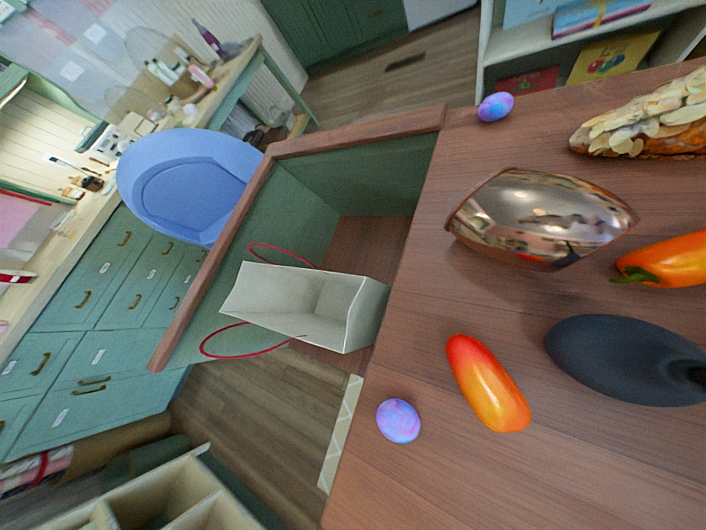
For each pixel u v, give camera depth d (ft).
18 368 2.960
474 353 0.536
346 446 0.688
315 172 1.657
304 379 3.893
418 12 6.226
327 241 2.352
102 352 3.633
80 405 3.530
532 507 0.489
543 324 0.603
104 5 4.265
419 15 6.286
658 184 0.615
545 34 2.802
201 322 1.362
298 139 1.454
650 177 0.629
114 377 3.812
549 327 0.595
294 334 1.057
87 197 4.020
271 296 1.590
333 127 6.644
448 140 0.987
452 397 0.624
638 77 0.749
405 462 0.612
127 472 3.959
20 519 3.209
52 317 3.116
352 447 0.680
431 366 0.675
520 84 3.592
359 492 0.630
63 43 3.956
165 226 1.979
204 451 4.103
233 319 1.549
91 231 3.231
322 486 3.137
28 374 3.039
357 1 6.240
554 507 0.476
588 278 0.600
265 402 4.039
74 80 3.994
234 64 4.640
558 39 2.687
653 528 0.419
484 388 0.502
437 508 0.551
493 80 3.989
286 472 3.421
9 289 3.780
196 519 3.081
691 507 0.411
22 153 3.780
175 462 3.674
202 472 3.614
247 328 1.666
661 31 2.964
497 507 0.510
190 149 1.651
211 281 1.369
